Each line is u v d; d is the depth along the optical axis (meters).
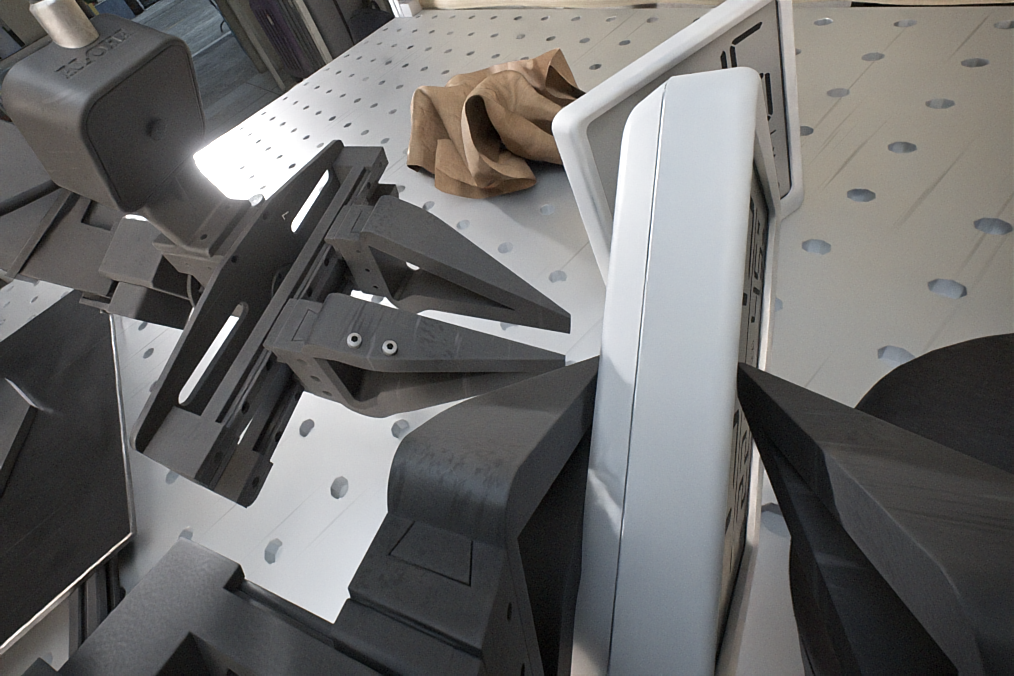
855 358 0.220
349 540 0.253
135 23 0.136
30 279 0.224
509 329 0.321
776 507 0.197
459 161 0.442
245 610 0.064
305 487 0.286
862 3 0.647
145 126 0.137
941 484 0.055
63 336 0.495
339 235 0.177
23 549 0.309
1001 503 0.051
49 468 0.355
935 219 0.249
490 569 0.060
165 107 0.142
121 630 0.065
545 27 0.618
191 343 0.149
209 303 0.154
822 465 0.067
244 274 0.168
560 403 0.089
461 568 0.061
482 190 0.419
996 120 0.275
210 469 0.131
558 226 0.355
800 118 0.335
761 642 0.170
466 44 0.686
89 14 0.152
